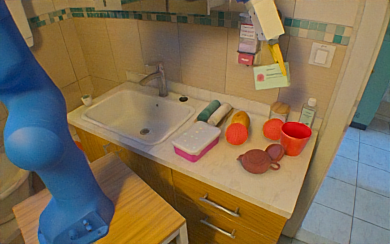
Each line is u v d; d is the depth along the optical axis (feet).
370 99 6.878
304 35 2.602
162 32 3.618
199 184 2.873
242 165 2.603
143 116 4.323
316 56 2.622
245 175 2.555
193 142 2.733
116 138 3.156
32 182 3.963
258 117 3.447
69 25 4.510
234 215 2.642
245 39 2.981
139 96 4.185
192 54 3.569
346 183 5.929
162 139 3.063
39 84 1.377
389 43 5.747
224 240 3.368
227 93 3.644
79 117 3.619
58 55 4.543
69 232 1.811
